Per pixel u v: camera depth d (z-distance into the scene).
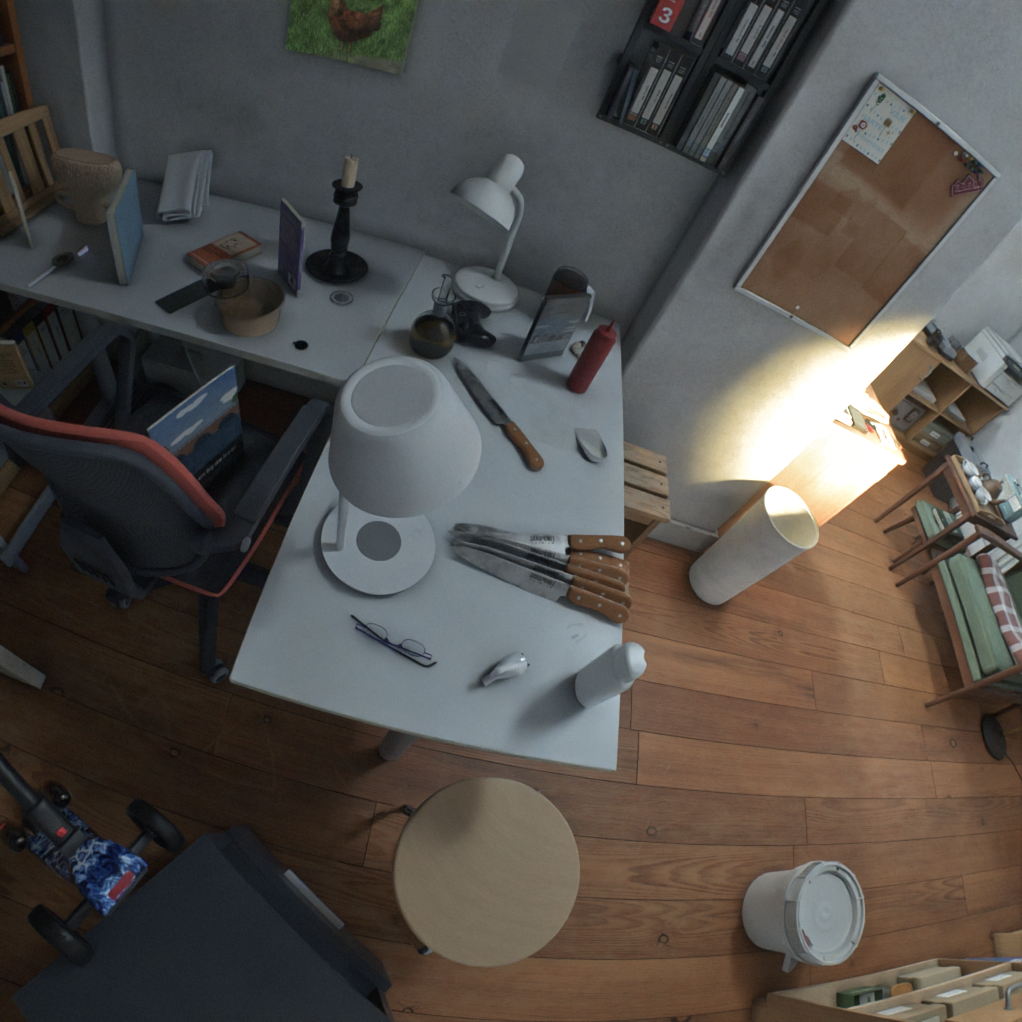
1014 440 2.794
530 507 1.008
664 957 1.175
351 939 0.929
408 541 0.866
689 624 1.880
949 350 2.704
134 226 1.022
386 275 1.293
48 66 0.893
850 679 1.973
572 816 1.366
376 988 0.796
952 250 0.984
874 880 1.457
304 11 0.902
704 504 1.881
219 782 1.136
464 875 0.847
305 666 0.714
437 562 0.880
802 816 1.547
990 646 1.795
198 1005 0.560
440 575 0.868
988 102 0.715
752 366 1.385
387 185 1.271
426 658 0.780
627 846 1.352
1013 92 0.682
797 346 1.304
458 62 1.005
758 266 1.141
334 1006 0.626
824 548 2.398
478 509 0.968
